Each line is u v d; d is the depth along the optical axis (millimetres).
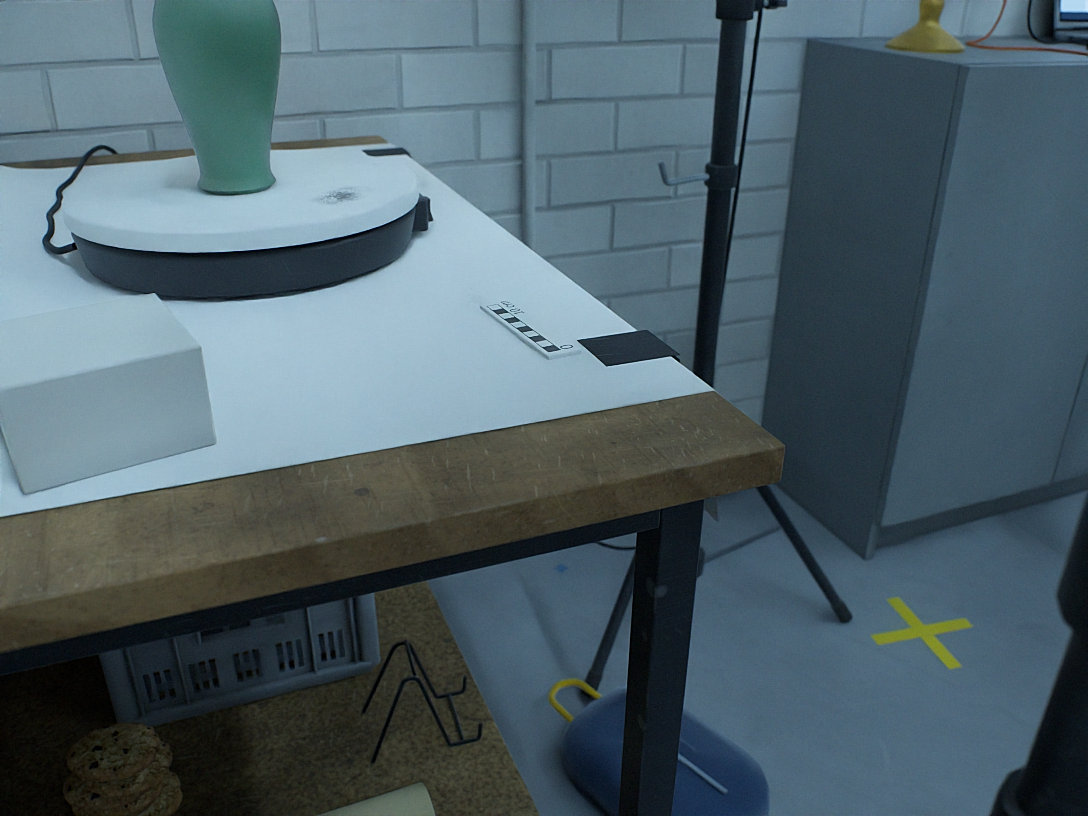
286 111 1346
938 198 1396
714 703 1376
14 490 470
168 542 434
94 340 493
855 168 1553
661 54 1527
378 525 449
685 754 1189
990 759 1279
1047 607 1579
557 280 771
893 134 1459
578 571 1665
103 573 411
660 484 501
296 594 479
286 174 846
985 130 1358
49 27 1190
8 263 801
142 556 423
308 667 1091
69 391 459
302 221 704
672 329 1767
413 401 567
